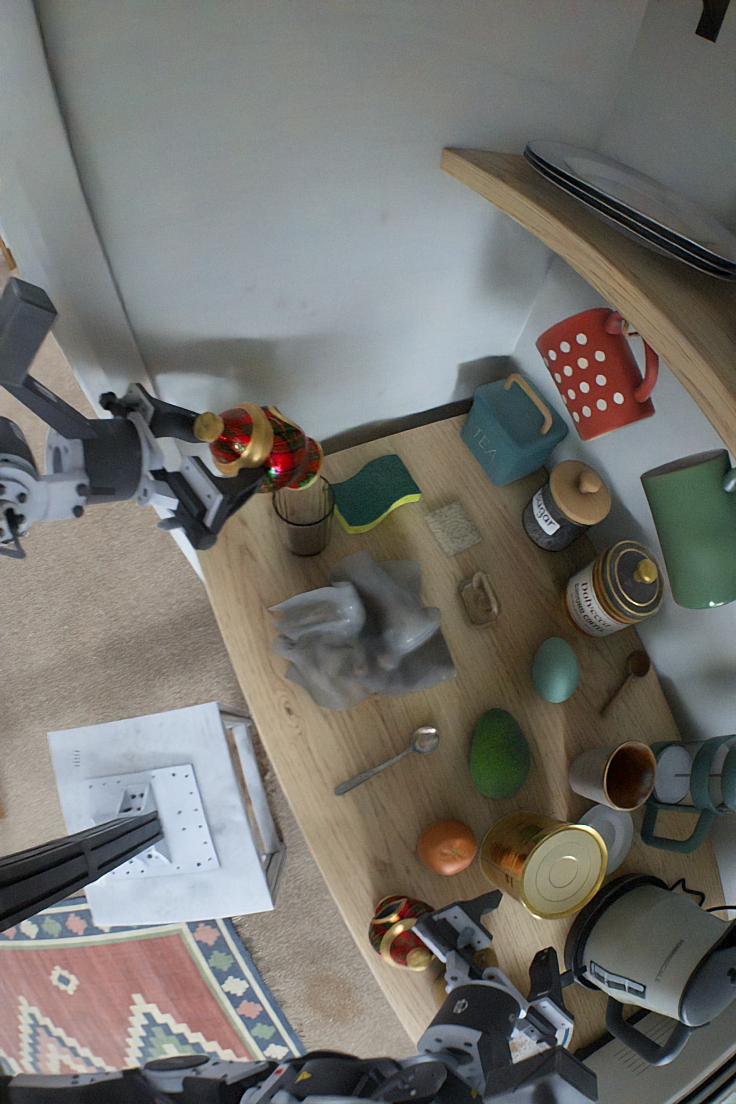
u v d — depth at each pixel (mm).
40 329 157
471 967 217
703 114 143
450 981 209
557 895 314
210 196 253
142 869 705
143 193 228
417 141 253
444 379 597
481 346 553
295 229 310
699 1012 163
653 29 107
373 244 350
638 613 421
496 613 480
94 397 373
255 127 211
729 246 177
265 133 218
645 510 462
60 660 1316
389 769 464
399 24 147
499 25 145
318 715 484
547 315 486
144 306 321
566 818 439
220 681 1323
